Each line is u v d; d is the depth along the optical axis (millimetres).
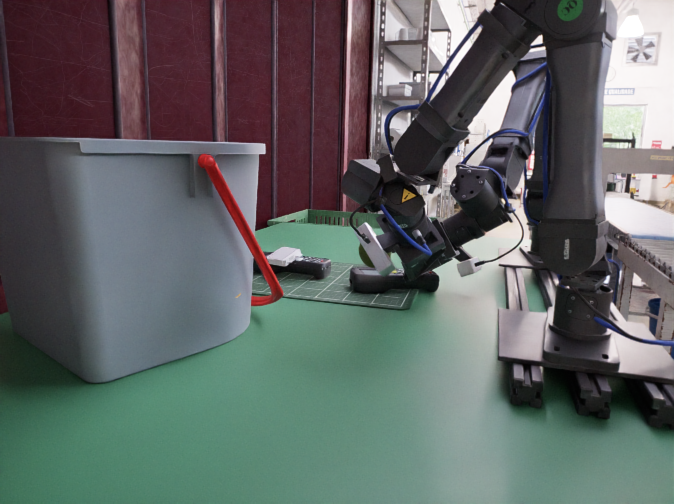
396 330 752
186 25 1510
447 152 732
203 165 588
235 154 642
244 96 1912
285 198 2379
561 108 587
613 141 5873
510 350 590
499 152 916
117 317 560
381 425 493
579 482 414
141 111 1404
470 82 647
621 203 4441
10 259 645
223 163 627
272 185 2077
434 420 504
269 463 430
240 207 668
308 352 664
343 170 2910
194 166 587
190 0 1508
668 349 1924
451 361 646
